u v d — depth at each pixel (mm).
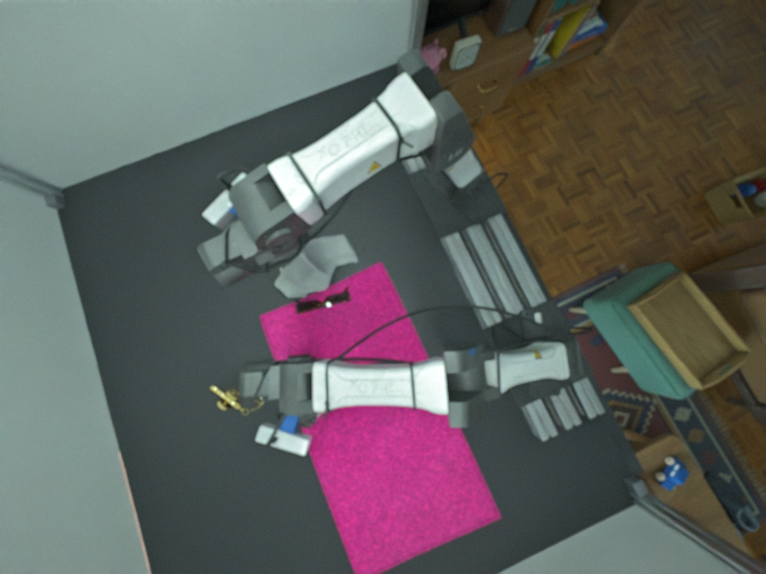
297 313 696
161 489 654
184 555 632
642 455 1026
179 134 765
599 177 1657
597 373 1475
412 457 658
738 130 1700
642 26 1822
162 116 701
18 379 545
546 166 1670
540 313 658
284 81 744
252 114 798
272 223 289
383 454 659
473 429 671
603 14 1658
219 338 708
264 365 455
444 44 1223
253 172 297
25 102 565
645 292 1181
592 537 613
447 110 275
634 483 628
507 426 672
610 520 632
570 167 1668
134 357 702
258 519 643
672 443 1032
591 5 1410
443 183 711
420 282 728
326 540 635
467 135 332
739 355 1111
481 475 651
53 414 576
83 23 493
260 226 291
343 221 756
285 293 707
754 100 1732
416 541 631
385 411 674
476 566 626
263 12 584
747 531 1356
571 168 1667
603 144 1691
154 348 705
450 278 729
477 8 1150
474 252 723
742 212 1493
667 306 1166
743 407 1450
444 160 361
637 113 1722
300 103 813
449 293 723
